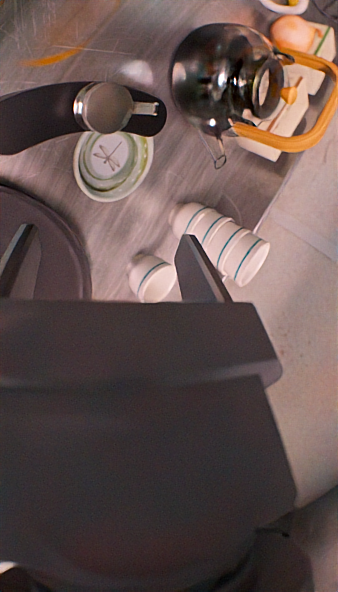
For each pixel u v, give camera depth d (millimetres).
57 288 282
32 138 73
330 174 352
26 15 79
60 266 267
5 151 69
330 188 354
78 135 189
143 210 320
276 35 211
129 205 296
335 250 351
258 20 199
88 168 212
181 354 58
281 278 405
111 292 380
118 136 212
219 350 61
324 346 357
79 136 191
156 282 403
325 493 305
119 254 340
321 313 364
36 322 53
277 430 51
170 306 67
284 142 181
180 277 130
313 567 147
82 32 118
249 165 406
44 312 55
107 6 109
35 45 104
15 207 184
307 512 296
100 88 66
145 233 354
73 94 72
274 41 225
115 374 50
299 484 343
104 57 148
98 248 303
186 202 379
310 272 377
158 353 56
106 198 236
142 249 372
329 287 358
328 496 288
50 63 124
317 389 356
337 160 342
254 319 72
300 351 380
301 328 382
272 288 414
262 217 394
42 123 72
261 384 60
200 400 53
